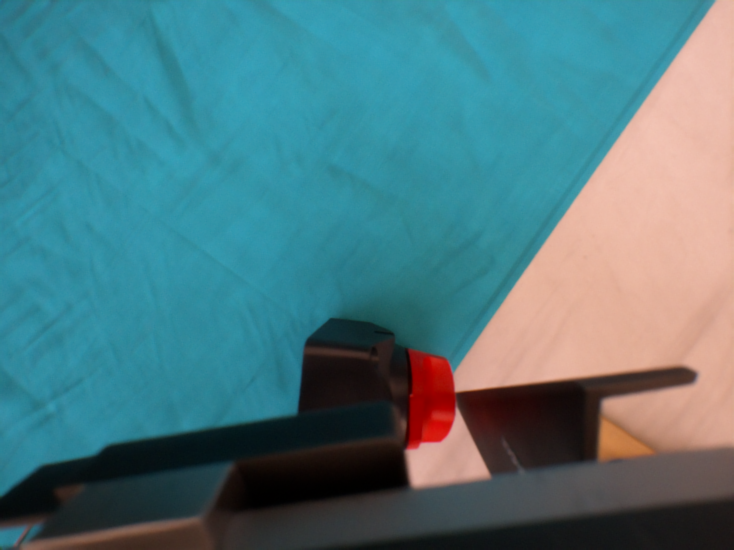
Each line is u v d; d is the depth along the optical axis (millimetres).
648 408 157
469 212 166
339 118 174
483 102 168
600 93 164
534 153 165
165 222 179
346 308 169
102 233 181
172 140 180
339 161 173
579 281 162
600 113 163
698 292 157
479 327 164
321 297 170
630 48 164
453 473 162
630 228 161
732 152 159
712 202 158
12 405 181
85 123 185
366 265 169
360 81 174
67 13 189
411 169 170
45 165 186
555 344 161
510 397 65
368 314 168
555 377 161
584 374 160
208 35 181
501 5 170
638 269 160
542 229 163
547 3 168
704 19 162
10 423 181
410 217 169
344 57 175
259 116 177
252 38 179
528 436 60
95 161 183
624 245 161
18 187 186
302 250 172
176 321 176
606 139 163
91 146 184
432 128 170
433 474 163
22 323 183
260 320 172
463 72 170
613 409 158
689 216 159
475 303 164
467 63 170
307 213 173
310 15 177
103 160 183
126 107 183
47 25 189
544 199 164
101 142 184
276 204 174
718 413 154
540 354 162
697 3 162
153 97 182
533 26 168
